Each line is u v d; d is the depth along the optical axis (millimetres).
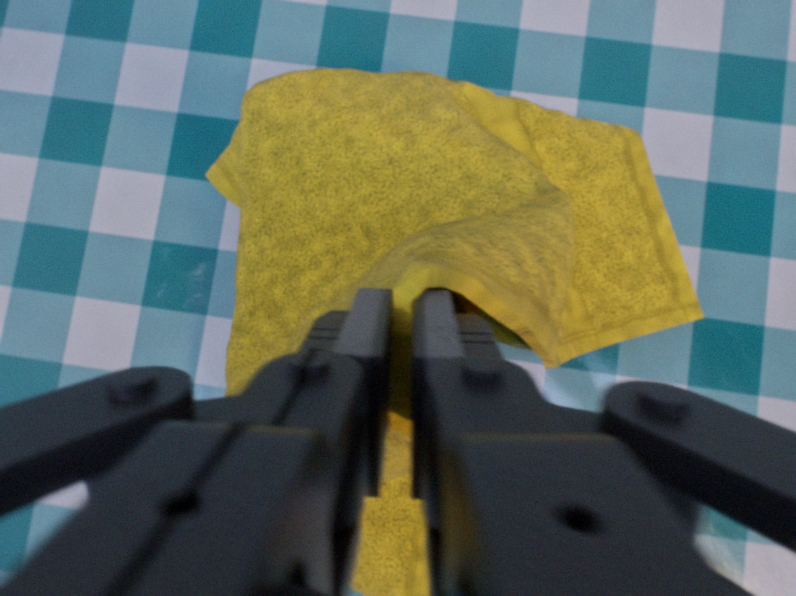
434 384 58
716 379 277
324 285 261
